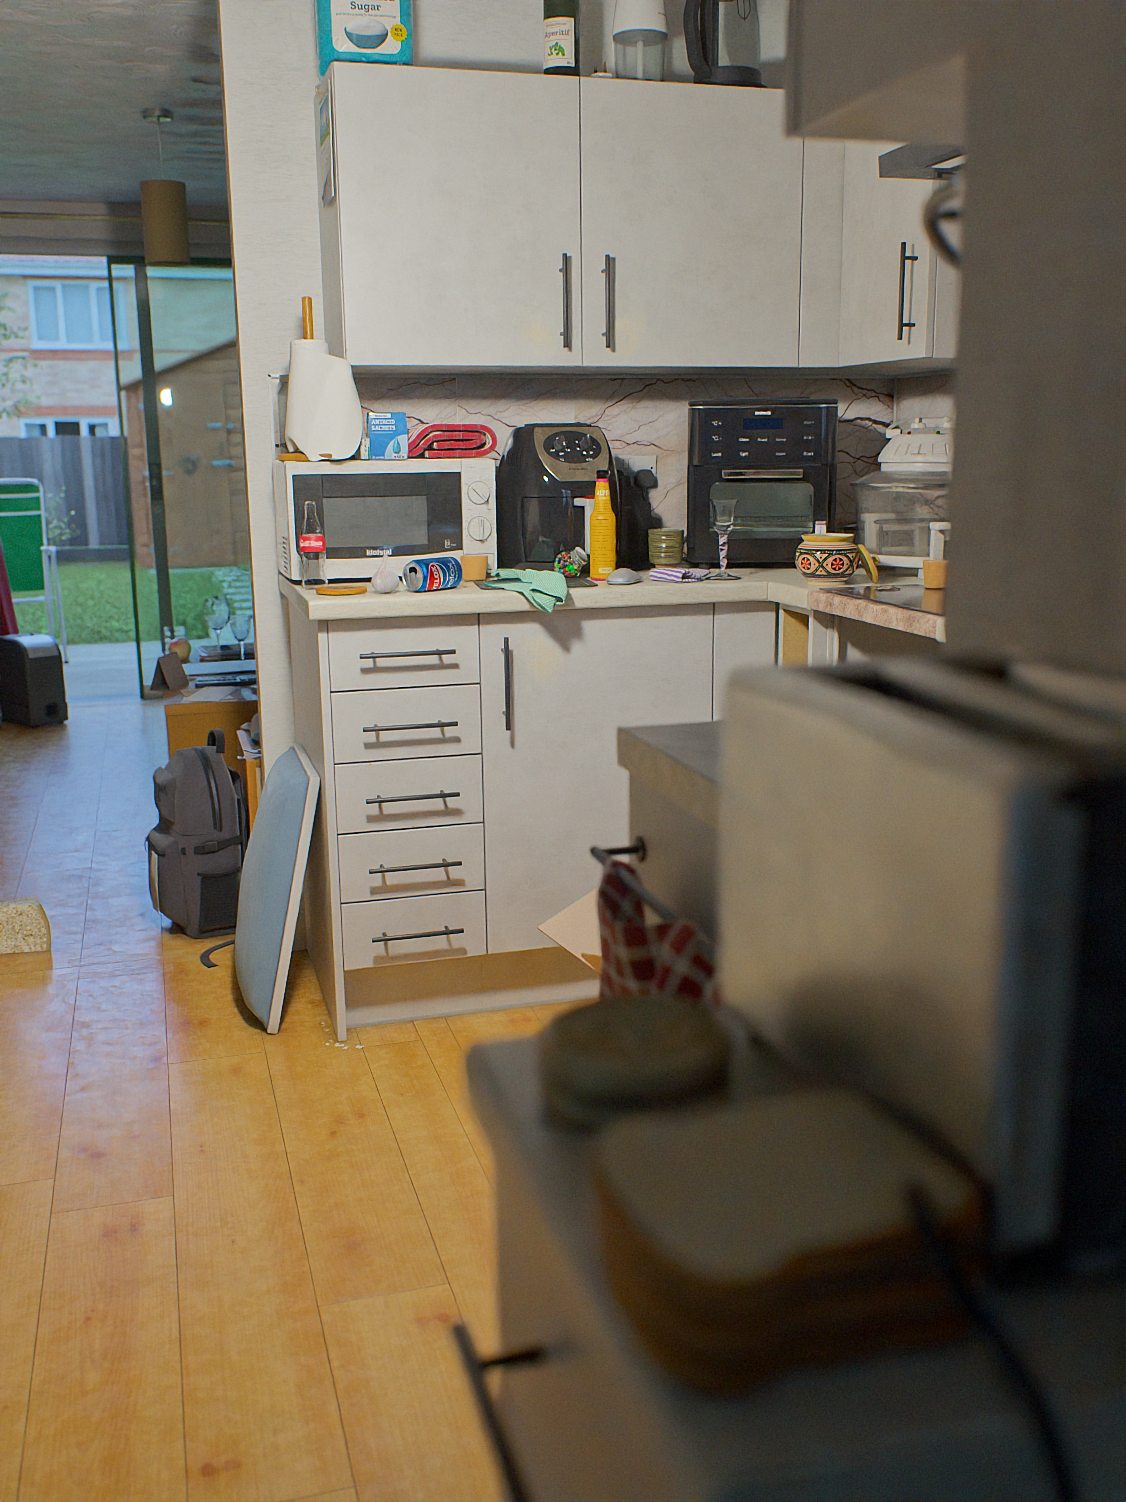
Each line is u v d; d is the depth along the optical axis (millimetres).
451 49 3146
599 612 2894
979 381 787
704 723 1471
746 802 647
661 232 3029
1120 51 658
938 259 2815
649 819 1387
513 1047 692
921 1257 456
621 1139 516
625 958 1220
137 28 3709
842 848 558
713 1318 434
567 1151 590
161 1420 1792
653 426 3451
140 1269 2122
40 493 7944
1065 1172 473
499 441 3352
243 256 3112
